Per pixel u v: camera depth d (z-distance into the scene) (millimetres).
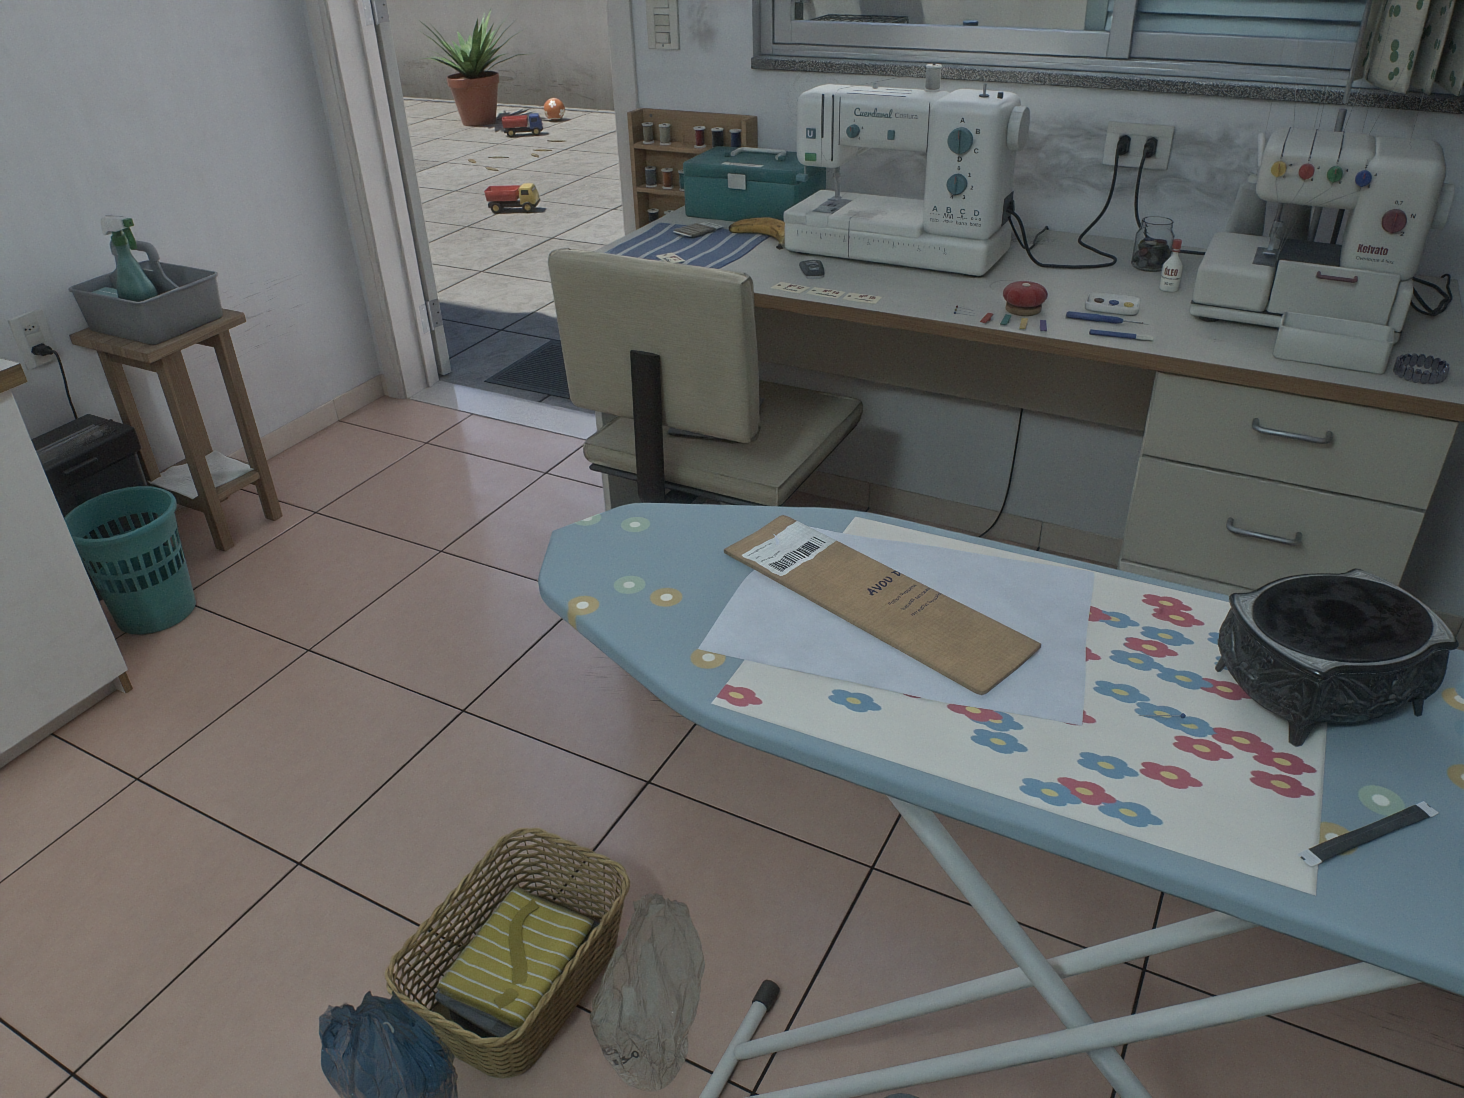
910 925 1645
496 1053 1385
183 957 1635
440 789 1926
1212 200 1982
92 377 2532
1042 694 805
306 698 2152
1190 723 773
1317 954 1568
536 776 1946
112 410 2597
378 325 3246
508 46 7415
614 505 2358
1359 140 1548
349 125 2920
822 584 931
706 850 1786
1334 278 1543
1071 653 845
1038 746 760
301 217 2962
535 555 2573
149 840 1841
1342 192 1534
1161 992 1528
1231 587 1721
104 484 2405
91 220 2438
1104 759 746
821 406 2118
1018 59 2055
